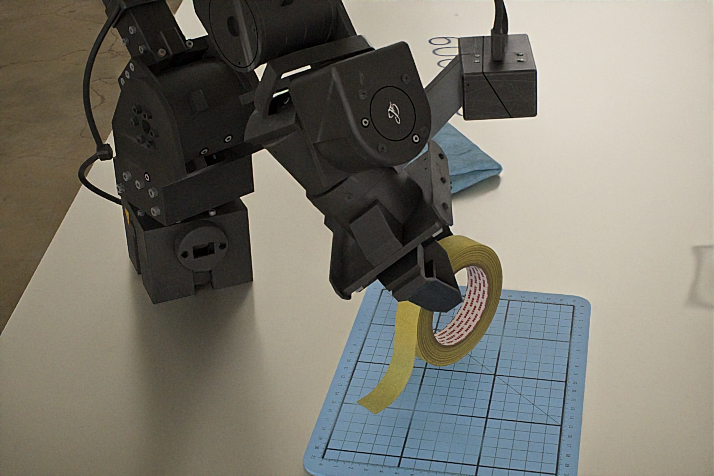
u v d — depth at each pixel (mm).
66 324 952
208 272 988
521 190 1124
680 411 837
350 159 748
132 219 979
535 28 1490
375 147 727
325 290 985
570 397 849
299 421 839
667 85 1327
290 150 784
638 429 821
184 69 907
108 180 1166
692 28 1477
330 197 797
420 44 1454
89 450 818
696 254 1017
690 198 1102
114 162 969
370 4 1583
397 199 806
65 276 1015
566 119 1257
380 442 812
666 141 1206
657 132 1224
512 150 1198
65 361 909
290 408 852
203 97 885
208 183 947
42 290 996
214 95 899
